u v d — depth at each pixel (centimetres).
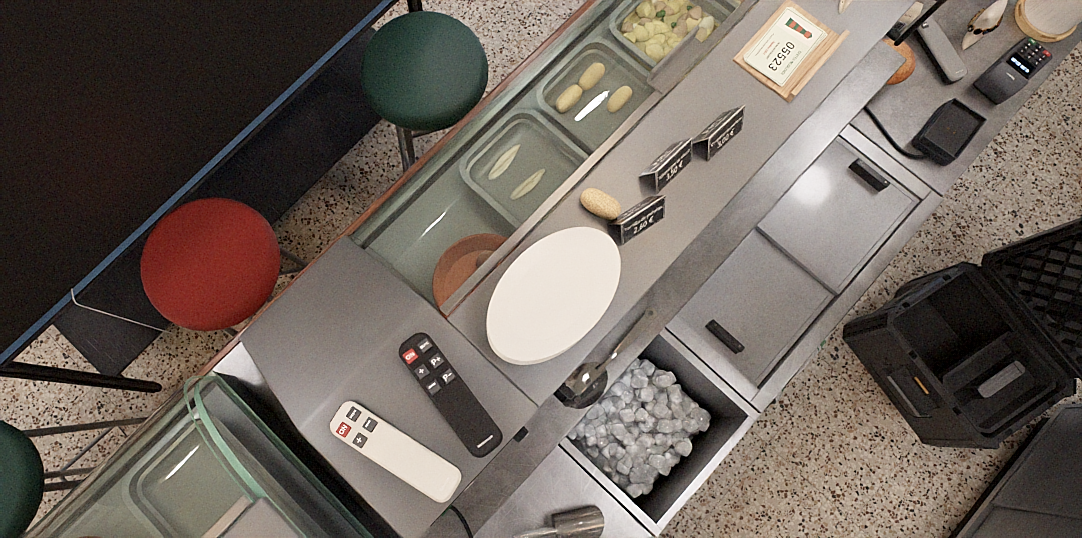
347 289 75.2
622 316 67.3
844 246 115.3
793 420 195.4
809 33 73.3
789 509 190.1
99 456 194.1
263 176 187.9
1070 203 209.3
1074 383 174.8
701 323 113.9
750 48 73.2
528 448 89.1
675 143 70.3
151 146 119.6
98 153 110.9
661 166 66.8
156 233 129.2
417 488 61.9
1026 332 178.0
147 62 105.5
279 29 124.3
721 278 115.5
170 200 135.8
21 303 122.2
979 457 192.9
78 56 95.2
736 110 68.6
